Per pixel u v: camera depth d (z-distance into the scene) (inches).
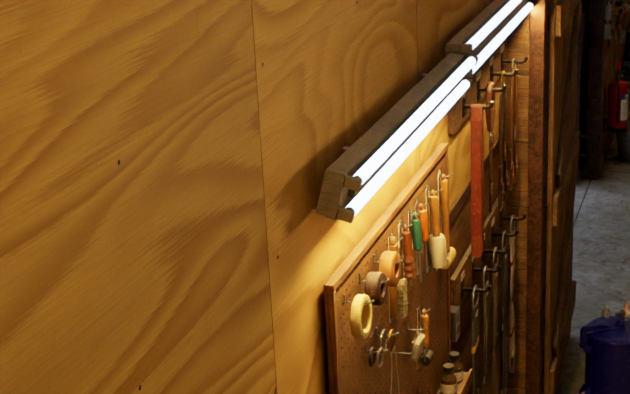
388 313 123.70
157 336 75.01
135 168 70.76
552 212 195.91
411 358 131.48
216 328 83.93
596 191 333.69
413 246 130.27
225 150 83.46
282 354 97.32
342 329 108.51
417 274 134.56
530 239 194.27
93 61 65.26
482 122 155.63
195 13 77.35
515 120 181.84
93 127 65.72
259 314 91.77
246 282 88.79
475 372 164.24
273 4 90.48
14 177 58.64
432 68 140.79
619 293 266.23
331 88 105.11
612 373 211.65
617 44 377.08
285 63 93.75
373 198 120.17
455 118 150.98
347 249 112.75
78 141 64.28
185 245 78.14
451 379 147.83
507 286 184.27
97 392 68.04
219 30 81.17
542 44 183.24
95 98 65.73
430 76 129.75
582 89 349.59
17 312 59.65
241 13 84.65
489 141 164.41
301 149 98.60
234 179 85.35
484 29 148.38
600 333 213.00
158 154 73.54
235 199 85.76
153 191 73.21
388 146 107.15
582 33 326.41
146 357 73.72
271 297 94.05
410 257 126.43
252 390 91.37
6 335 58.84
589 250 291.84
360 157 102.78
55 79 61.67
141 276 72.39
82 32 63.95
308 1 97.95
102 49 66.12
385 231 120.54
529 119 187.79
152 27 71.70
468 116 162.49
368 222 118.99
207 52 79.53
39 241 61.19
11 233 58.70
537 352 200.41
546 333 202.87
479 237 159.96
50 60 61.10
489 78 171.10
